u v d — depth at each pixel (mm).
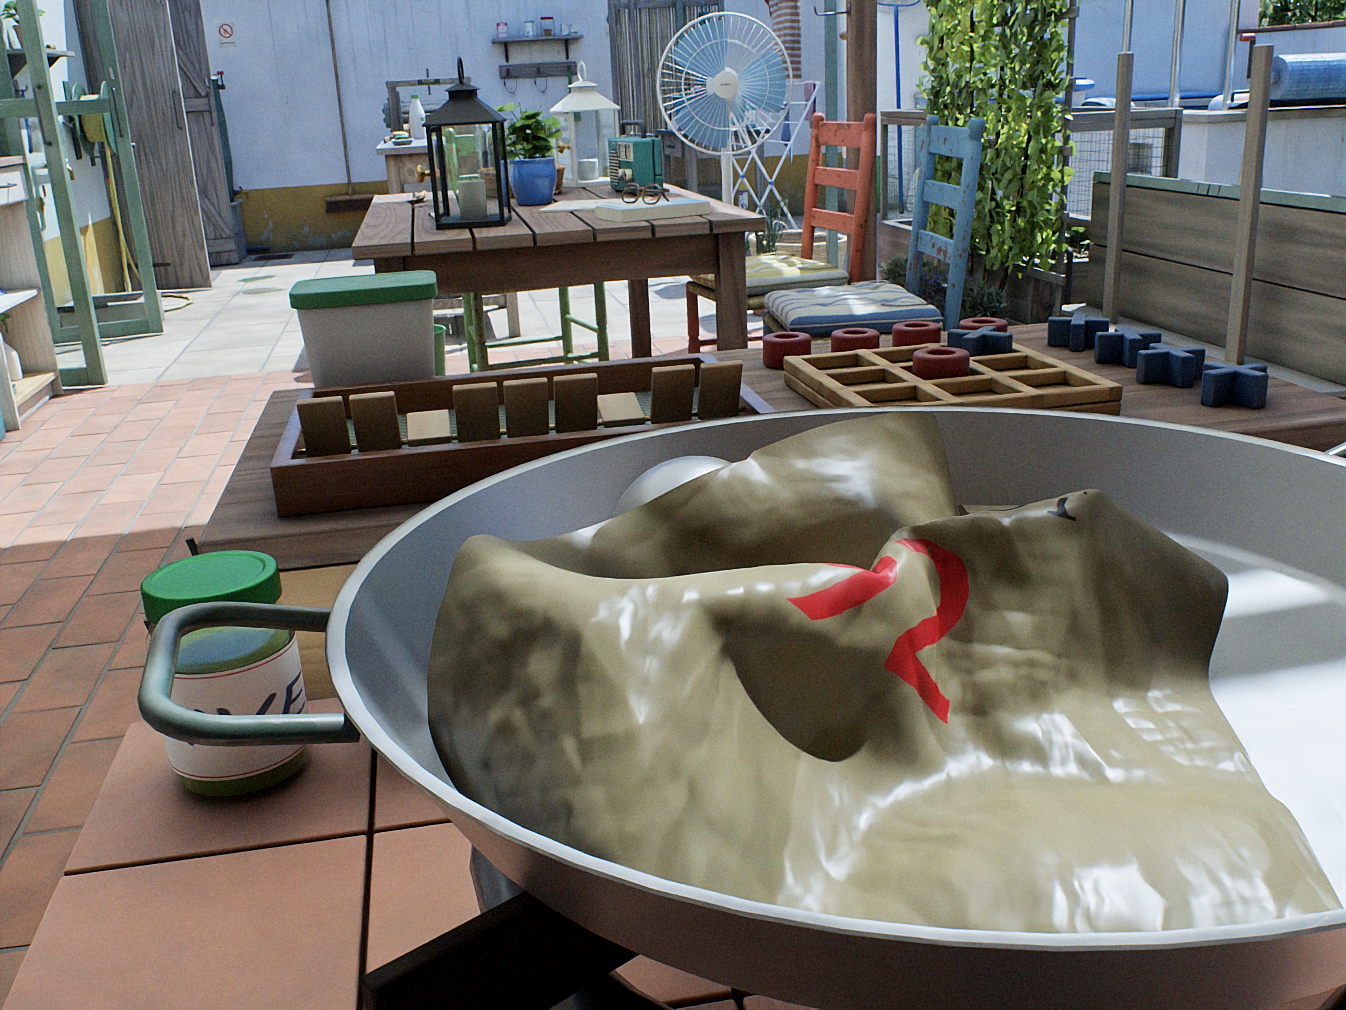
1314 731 402
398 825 625
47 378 4511
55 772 1962
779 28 6467
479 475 785
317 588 757
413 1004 321
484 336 3728
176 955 534
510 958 340
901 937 245
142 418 4235
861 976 268
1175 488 573
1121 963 249
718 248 2457
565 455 586
